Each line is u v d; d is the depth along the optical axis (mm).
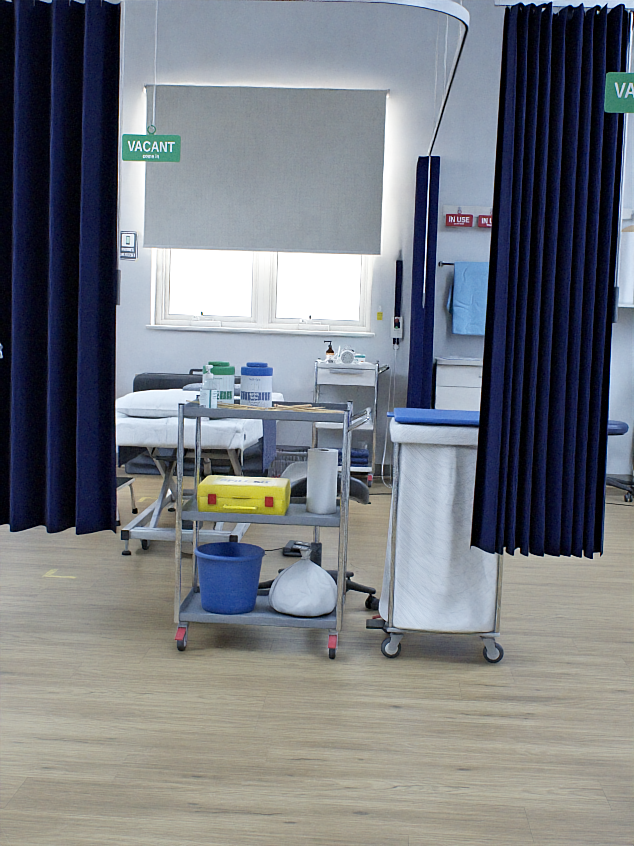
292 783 2951
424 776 3023
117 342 8251
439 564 3961
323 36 7947
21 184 3757
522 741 3292
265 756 3122
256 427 5283
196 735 3255
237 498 4043
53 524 3865
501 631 4419
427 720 3438
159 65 8034
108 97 3809
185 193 8035
